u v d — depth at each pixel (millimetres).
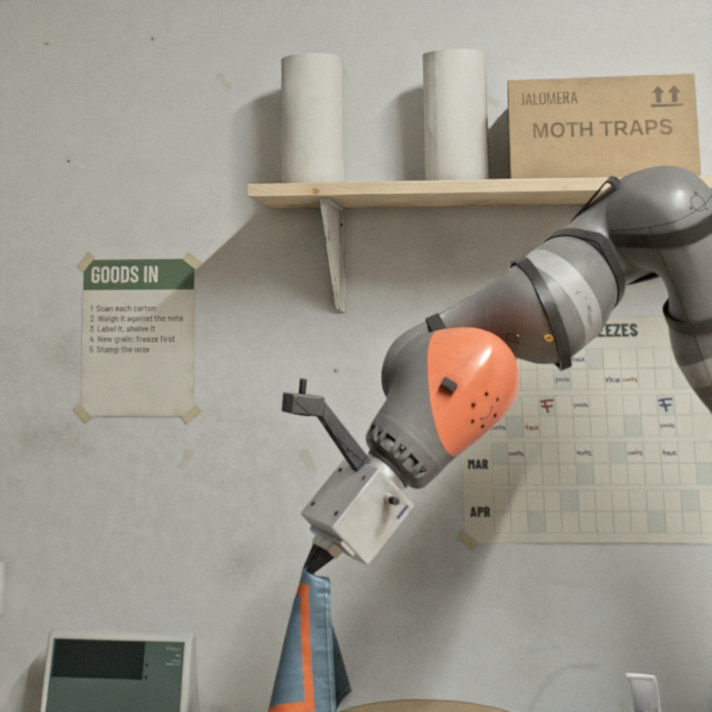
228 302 2412
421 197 2196
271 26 2498
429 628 2259
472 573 2266
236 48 2500
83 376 2422
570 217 2355
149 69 2516
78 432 2406
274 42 2492
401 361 1686
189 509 2352
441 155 2240
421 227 2388
